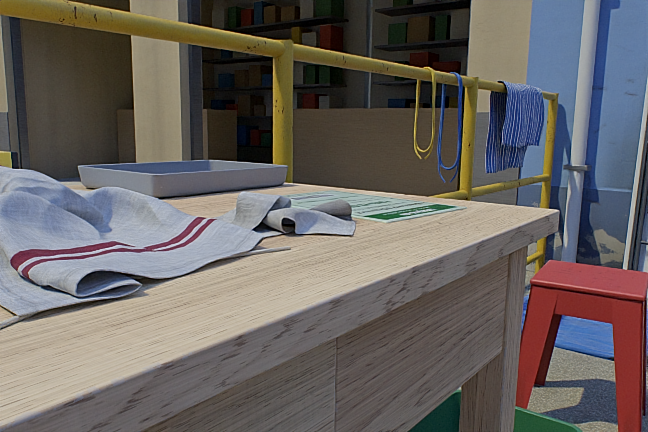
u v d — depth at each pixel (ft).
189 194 2.291
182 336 0.790
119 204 1.578
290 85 4.249
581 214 9.903
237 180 2.476
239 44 3.825
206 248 1.301
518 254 2.018
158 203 1.563
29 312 0.839
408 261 1.251
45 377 0.657
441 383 1.635
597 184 9.708
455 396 3.453
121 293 0.950
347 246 1.396
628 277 4.944
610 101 9.426
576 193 9.672
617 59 9.286
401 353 1.414
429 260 1.272
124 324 0.833
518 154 8.976
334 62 4.692
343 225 1.654
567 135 9.907
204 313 0.887
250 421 0.978
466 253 1.432
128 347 0.748
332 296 0.988
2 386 0.633
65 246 1.149
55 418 0.597
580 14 9.540
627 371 4.510
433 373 1.582
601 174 9.650
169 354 0.728
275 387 1.022
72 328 0.813
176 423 0.845
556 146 10.043
